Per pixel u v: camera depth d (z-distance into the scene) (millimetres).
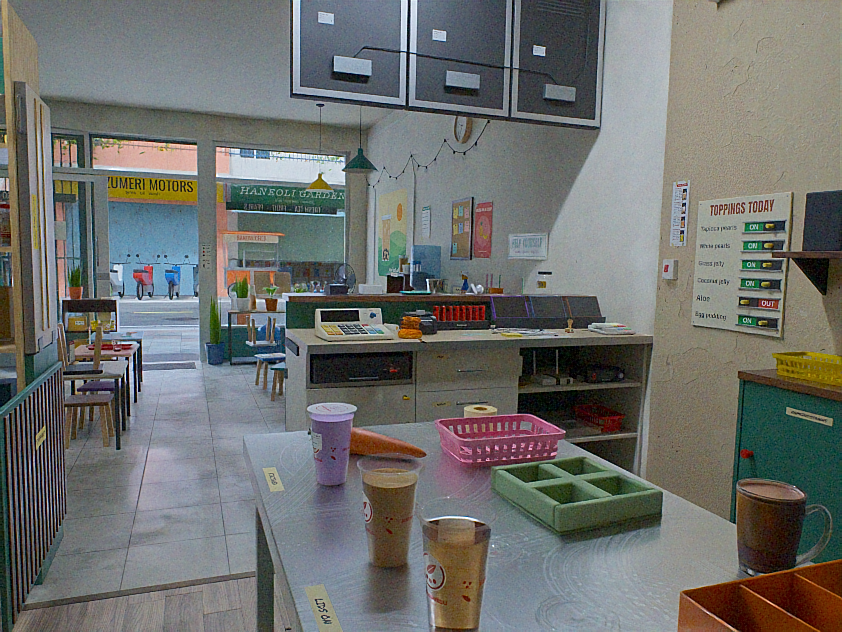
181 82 5947
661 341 3042
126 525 2950
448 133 5481
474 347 2763
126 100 6694
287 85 5973
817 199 2113
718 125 2701
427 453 1332
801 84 2333
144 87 6155
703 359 2797
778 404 2097
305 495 1083
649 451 3134
